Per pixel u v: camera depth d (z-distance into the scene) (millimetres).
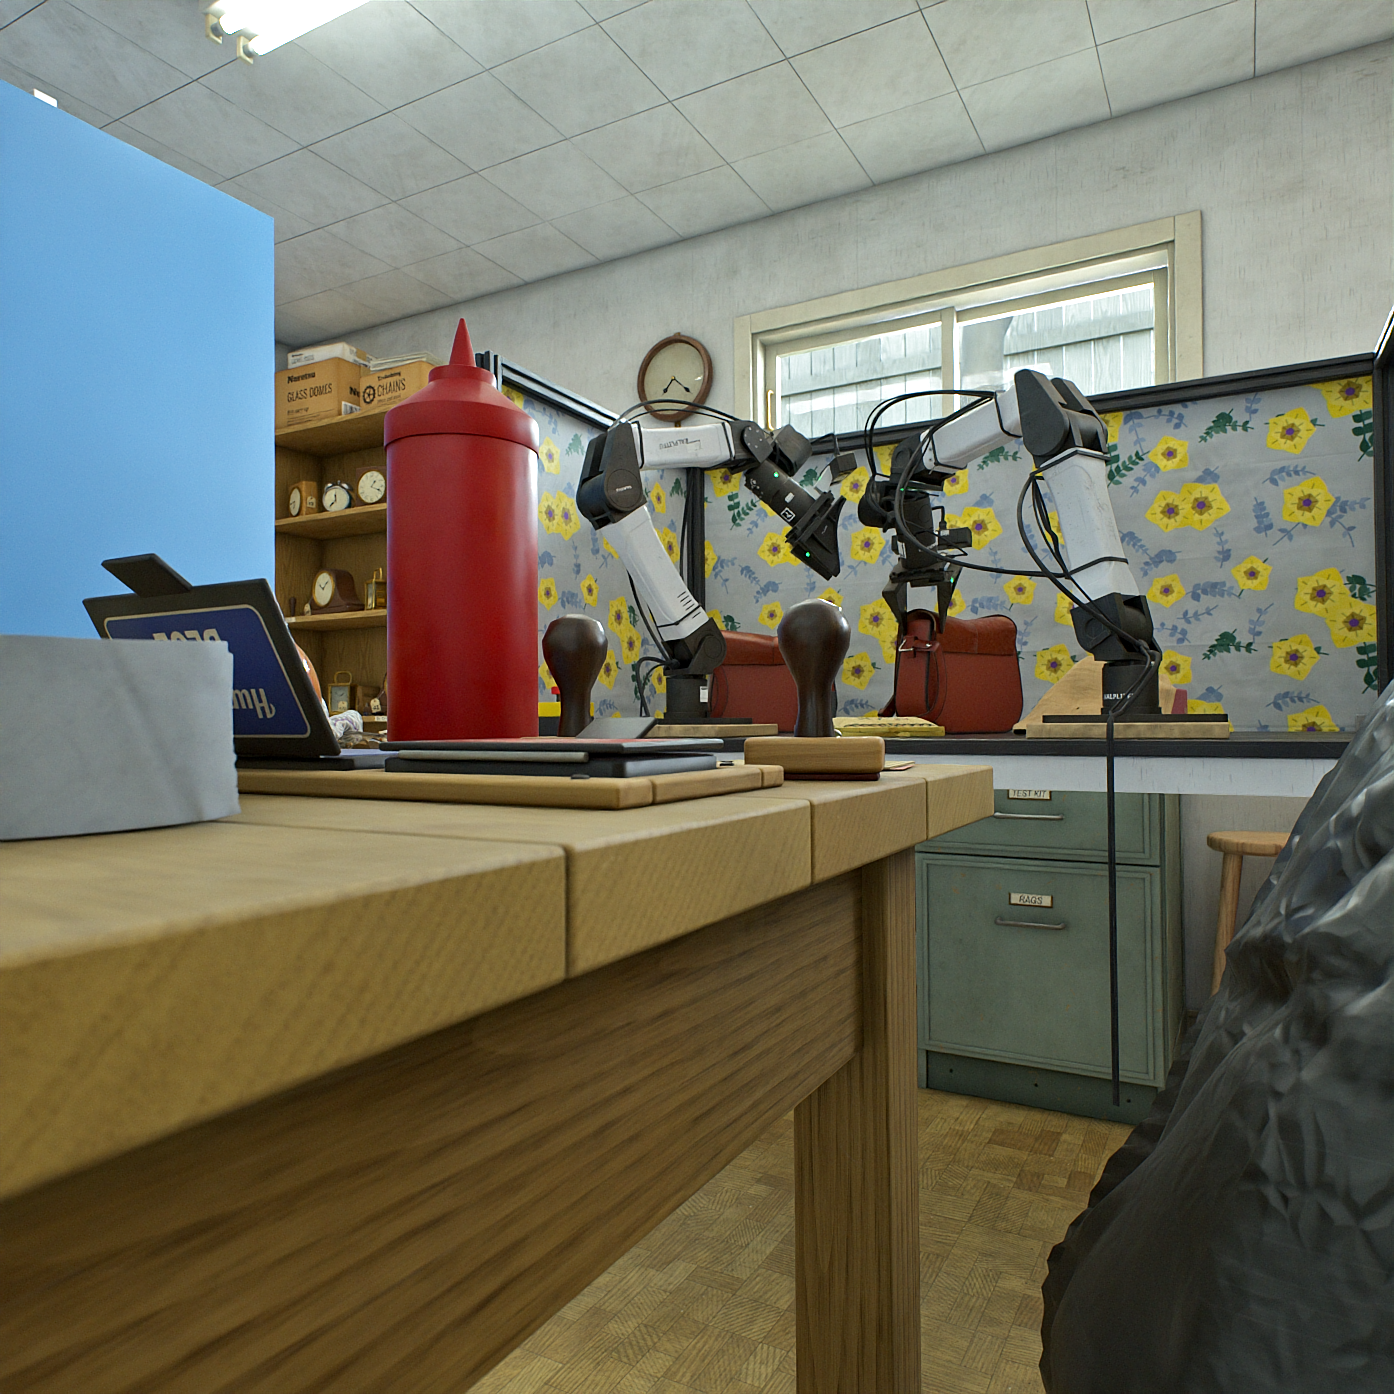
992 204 2602
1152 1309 302
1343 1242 268
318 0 1977
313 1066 147
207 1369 182
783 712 1844
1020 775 1153
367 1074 216
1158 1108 394
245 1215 189
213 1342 183
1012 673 1632
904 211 2718
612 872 216
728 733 1372
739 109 2409
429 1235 231
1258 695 1655
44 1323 158
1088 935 1907
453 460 487
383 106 2392
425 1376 230
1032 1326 1267
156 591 358
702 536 2145
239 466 1938
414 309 3558
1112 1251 328
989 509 1867
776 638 1857
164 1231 175
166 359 1813
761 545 2089
